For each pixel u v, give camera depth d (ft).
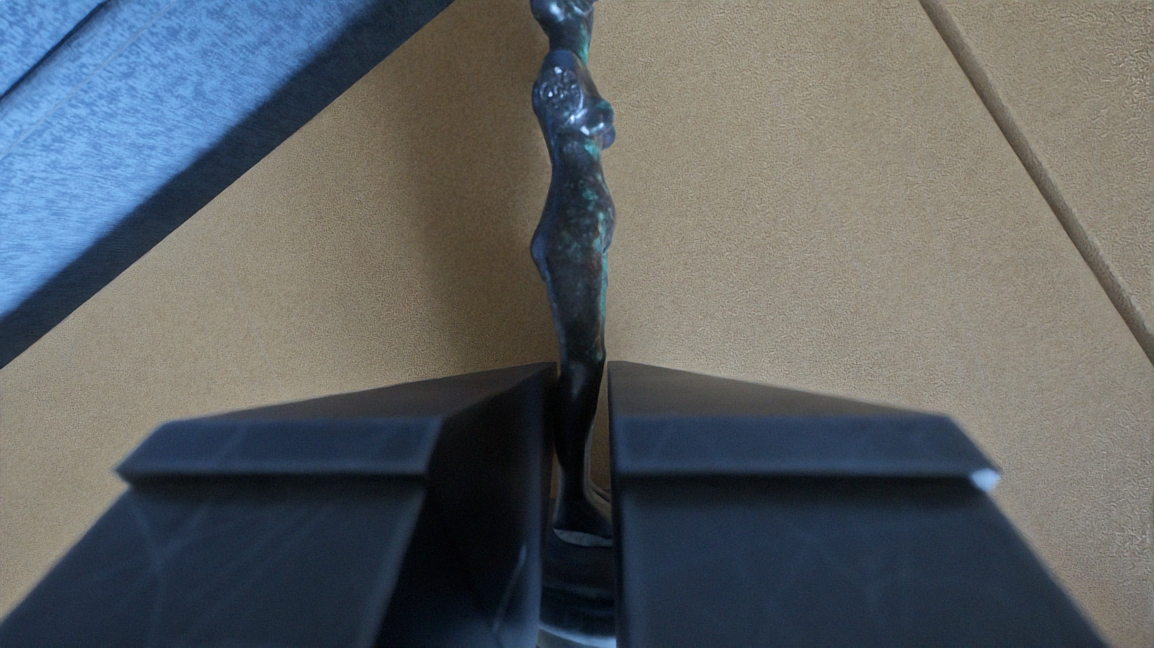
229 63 0.426
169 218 0.558
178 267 0.485
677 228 0.435
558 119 0.343
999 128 0.418
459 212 0.452
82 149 0.416
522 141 0.439
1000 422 0.426
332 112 0.453
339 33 0.469
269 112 0.505
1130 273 0.404
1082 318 0.411
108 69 0.375
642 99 0.426
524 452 0.238
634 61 0.423
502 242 0.451
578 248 0.335
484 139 0.442
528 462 0.249
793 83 0.413
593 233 0.339
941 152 0.408
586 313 0.339
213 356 0.492
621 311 0.447
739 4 0.410
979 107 0.401
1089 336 0.412
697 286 0.438
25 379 0.515
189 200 0.551
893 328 0.426
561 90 0.328
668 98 0.424
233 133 0.501
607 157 0.434
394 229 0.460
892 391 0.432
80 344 0.504
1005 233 0.410
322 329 0.477
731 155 0.424
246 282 0.480
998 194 0.407
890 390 0.432
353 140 0.454
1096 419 0.419
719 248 0.433
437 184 0.451
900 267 0.420
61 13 0.336
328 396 0.176
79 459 0.519
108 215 0.499
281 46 0.442
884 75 0.406
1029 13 0.391
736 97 0.418
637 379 0.217
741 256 0.432
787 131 0.417
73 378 0.509
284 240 0.471
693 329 0.443
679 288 0.440
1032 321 0.415
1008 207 0.407
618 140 0.431
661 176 0.431
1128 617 0.434
